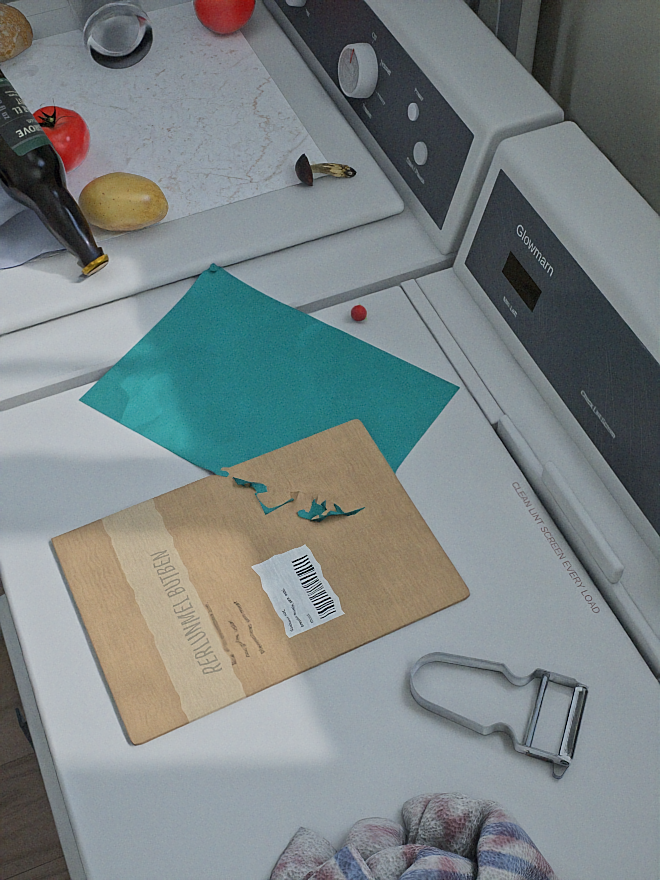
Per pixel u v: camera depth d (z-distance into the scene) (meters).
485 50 1.164
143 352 1.120
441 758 0.859
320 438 1.044
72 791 0.849
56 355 1.121
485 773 0.851
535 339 1.068
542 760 0.856
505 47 1.170
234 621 0.930
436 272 1.181
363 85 1.258
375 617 0.929
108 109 1.330
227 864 0.814
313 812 0.836
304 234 1.196
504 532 0.982
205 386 1.091
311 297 1.163
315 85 1.351
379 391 1.082
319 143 1.283
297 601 0.940
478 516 0.993
